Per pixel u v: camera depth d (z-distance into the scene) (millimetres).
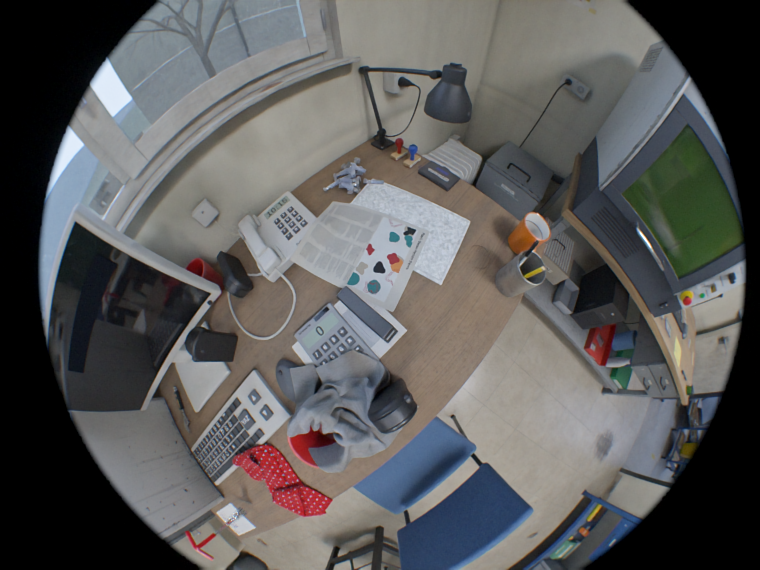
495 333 378
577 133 613
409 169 557
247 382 323
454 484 712
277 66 252
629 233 308
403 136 762
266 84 278
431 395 337
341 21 228
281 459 266
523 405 887
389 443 296
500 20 393
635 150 173
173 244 305
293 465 266
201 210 317
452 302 407
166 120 148
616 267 412
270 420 294
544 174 809
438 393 338
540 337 1045
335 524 565
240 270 407
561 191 841
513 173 793
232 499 183
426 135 877
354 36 284
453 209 498
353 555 347
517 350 1026
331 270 437
